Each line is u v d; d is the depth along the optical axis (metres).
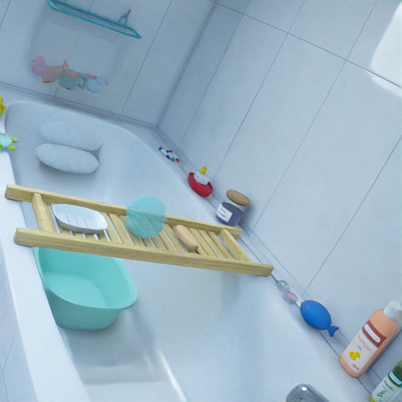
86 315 1.397
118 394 1.283
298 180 1.405
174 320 1.518
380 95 1.200
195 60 1.991
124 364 1.402
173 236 1.275
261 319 1.255
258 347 1.234
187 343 1.441
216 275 1.437
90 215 1.152
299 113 1.444
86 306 1.348
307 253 1.329
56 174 1.854
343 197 1.257
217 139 1.770
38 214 1.053
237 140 1.673
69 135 1.792
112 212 1.234
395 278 1.083
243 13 1.764
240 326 1.306
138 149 1.929
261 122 1.583
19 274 0.880
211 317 1.403
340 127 1.302
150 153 1.887
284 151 1.473
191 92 1.973
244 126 1.654
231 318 1.341
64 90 1.895
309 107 1.412
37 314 0.808
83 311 1.381
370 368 1.090
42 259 1.575
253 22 1.704
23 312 0.796
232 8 1.831
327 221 1.290
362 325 1.135
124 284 1.574
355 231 1.206
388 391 0.960
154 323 1.570
